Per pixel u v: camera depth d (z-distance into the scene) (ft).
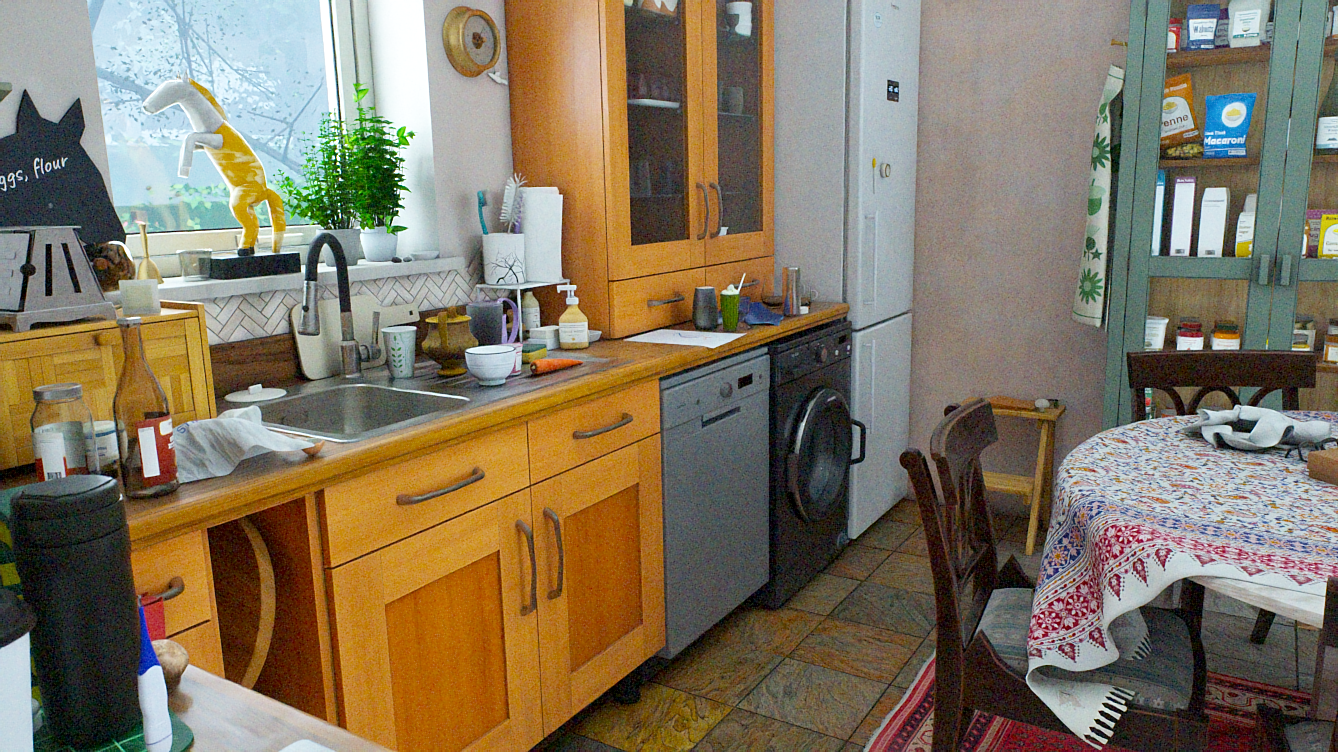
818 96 10.641
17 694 2.036
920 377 12.786
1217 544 4.869
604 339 8.634
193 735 2.410
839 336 10.531
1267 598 4.288
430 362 7.678
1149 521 5.201
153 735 2.259
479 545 6.013
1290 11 8.937
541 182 8.715
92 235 5.735
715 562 8.691
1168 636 5.835
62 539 2.223
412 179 8.203
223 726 2.455
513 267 8.237
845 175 10.674
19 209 5.390
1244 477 5.934
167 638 4.315
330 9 7.914
